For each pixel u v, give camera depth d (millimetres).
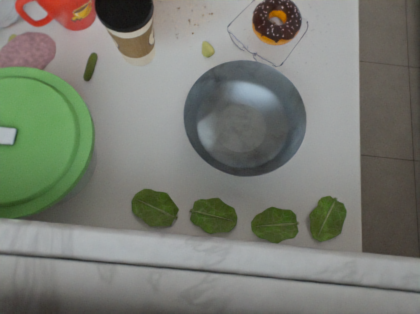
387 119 1514
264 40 695
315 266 347
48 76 530
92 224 603
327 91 698
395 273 350
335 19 743
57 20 654
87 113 519
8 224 339
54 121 504
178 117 663
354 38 733
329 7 749
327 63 714
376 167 1454
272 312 334
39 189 478
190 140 584
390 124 1508
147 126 655
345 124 682
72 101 522
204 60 698
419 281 350
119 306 326
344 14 747
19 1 589
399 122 1514
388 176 1447
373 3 1665
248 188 636
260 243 354
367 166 1452
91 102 660
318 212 627
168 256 340
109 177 625
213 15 726
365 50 1596
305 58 714
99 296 328
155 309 328
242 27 723
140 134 650
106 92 667
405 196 1429
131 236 343
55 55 680
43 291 326
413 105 1539
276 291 339
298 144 596
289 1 701
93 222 604
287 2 698
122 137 646
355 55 723
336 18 743
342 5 753
